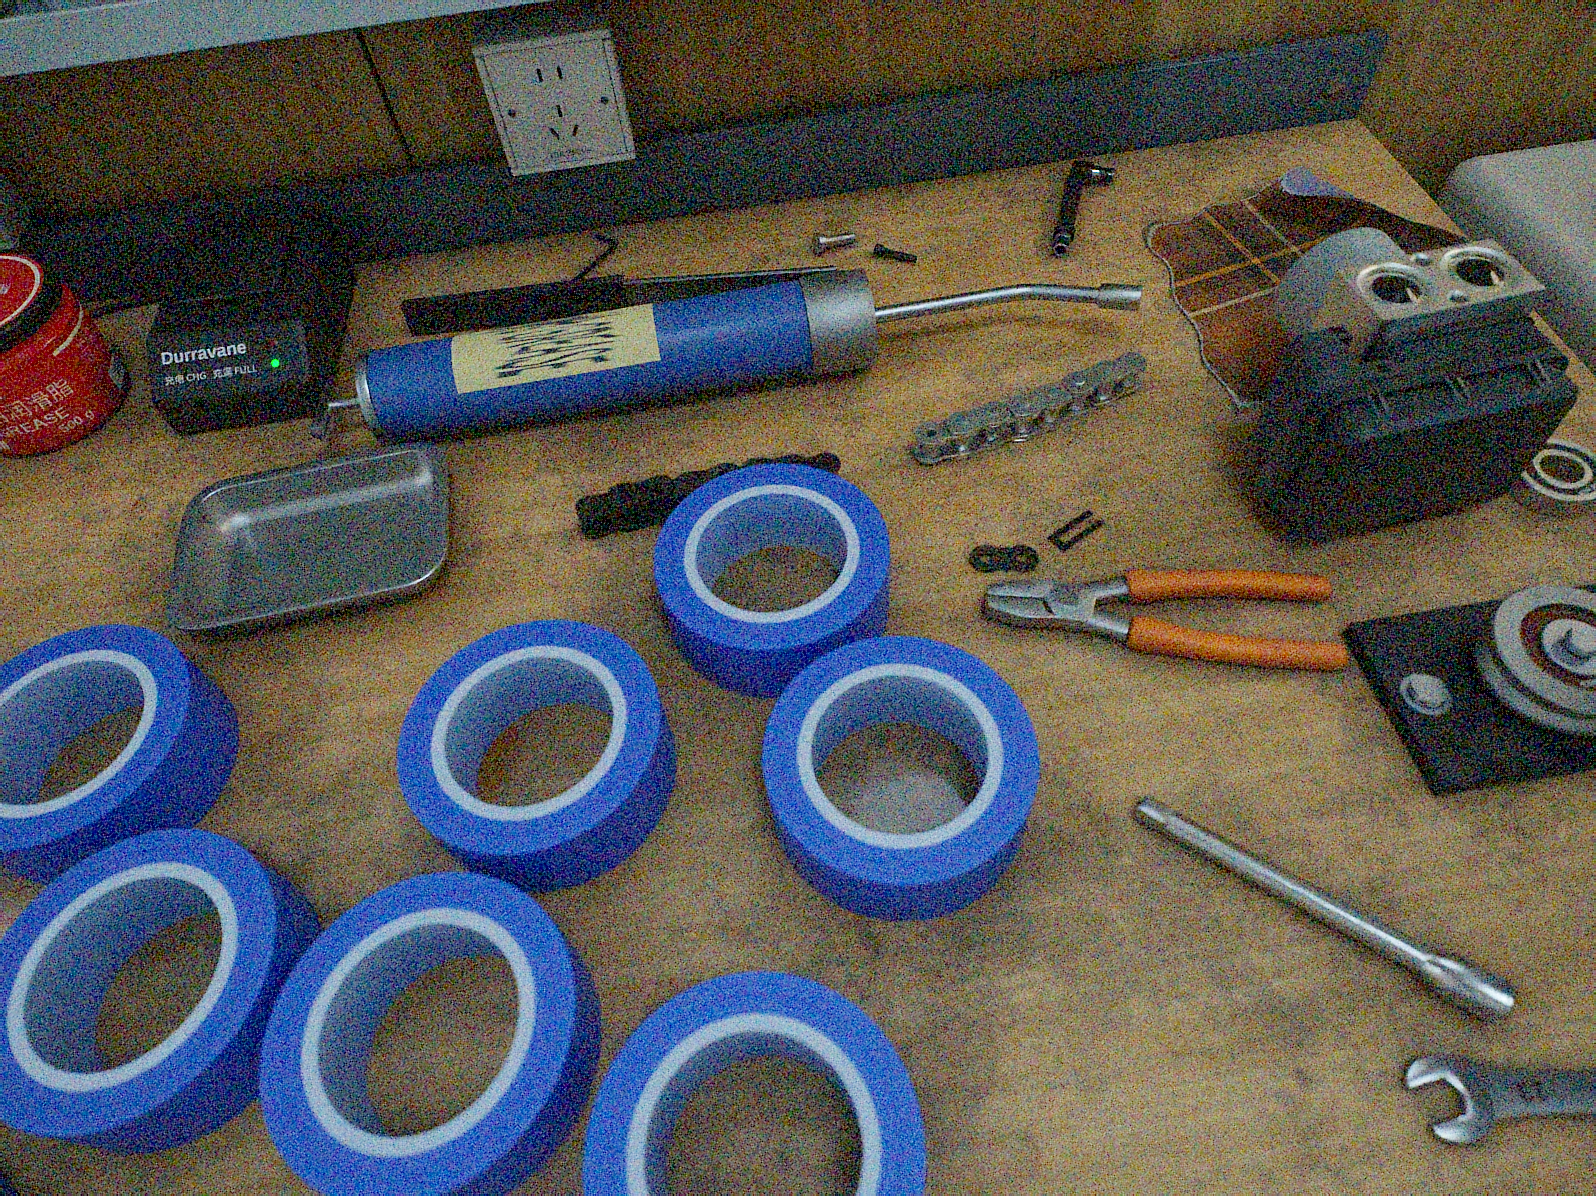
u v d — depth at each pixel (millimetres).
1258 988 405
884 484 579
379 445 627
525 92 639
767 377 614
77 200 695
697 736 490
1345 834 440
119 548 590
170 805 463
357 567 565
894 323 661
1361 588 515
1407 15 727
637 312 596
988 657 506
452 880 408
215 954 443
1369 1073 385
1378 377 473
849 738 484
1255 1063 389
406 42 645
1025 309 661
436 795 430
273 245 661
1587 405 578
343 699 517
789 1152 382
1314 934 416
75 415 633
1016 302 666
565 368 587
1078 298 612
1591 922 412
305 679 526
